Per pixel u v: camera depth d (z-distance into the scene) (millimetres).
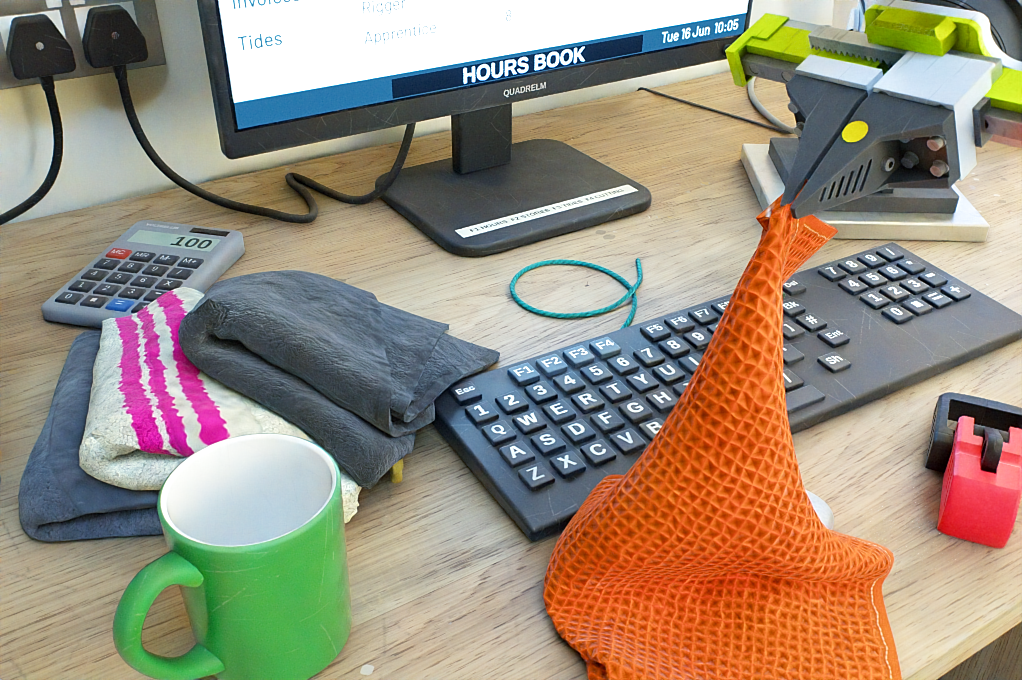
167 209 904
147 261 780
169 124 944
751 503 430
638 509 451
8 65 806
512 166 965
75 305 730
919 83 398
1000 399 658
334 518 431
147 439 511
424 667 469
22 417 634
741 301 414
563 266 814
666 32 914
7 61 805
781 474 428
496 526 551
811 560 451
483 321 739
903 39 411
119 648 403
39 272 799
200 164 980
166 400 534
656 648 471
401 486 579
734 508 432
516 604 503
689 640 479
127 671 466
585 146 1044
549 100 1177
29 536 533
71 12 813
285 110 747
